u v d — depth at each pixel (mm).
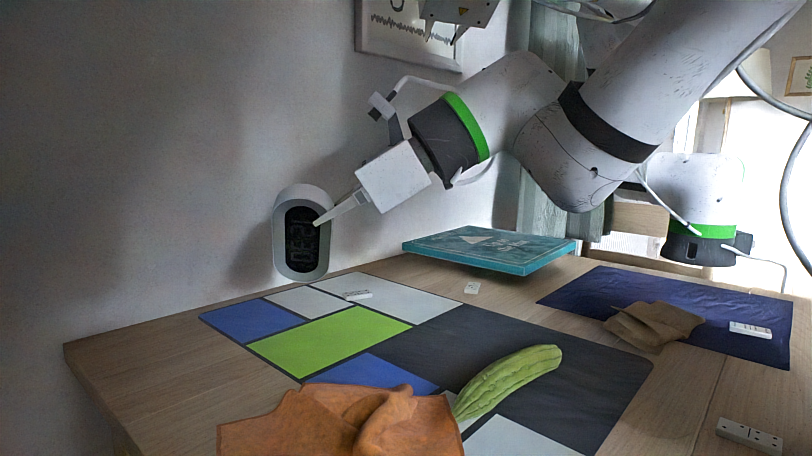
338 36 861
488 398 423
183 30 651
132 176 629
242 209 762
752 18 358
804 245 3795
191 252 707
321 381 490
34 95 537
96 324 621
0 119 517
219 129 712
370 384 486
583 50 1027
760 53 2503
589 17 755
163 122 649
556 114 495
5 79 516
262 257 805
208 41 680
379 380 494
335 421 383
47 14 535
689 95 410
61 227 576
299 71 807
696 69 392
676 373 523
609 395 471
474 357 551
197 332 615
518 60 542
